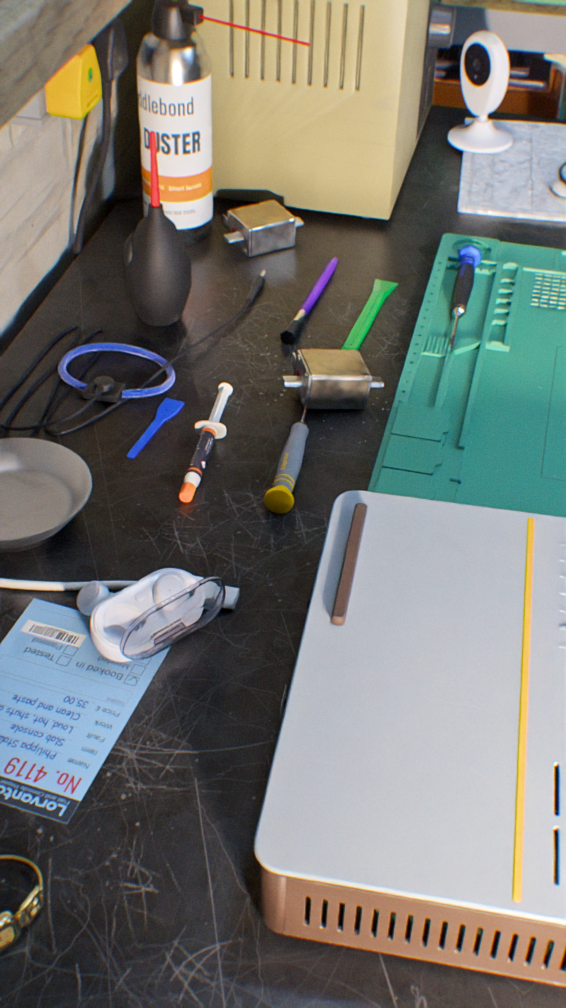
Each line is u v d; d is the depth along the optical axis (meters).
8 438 0.900
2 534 0.848
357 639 0.716
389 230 1.229
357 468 0.932
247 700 0.753
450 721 0.670
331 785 0.635
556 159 1.355
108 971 0.615
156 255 1.034
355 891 0.594
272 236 1.179
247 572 0.841
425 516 0.802
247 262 1.173
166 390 1.006
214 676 0.767
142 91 1.112
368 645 0.712
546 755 0.653
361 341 1.065
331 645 0.711
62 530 0.870
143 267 1.039
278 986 0.611
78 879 0.655
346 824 0.617
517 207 1.264
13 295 1.100
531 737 0.663
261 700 0.753
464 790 0.635
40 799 0.693
